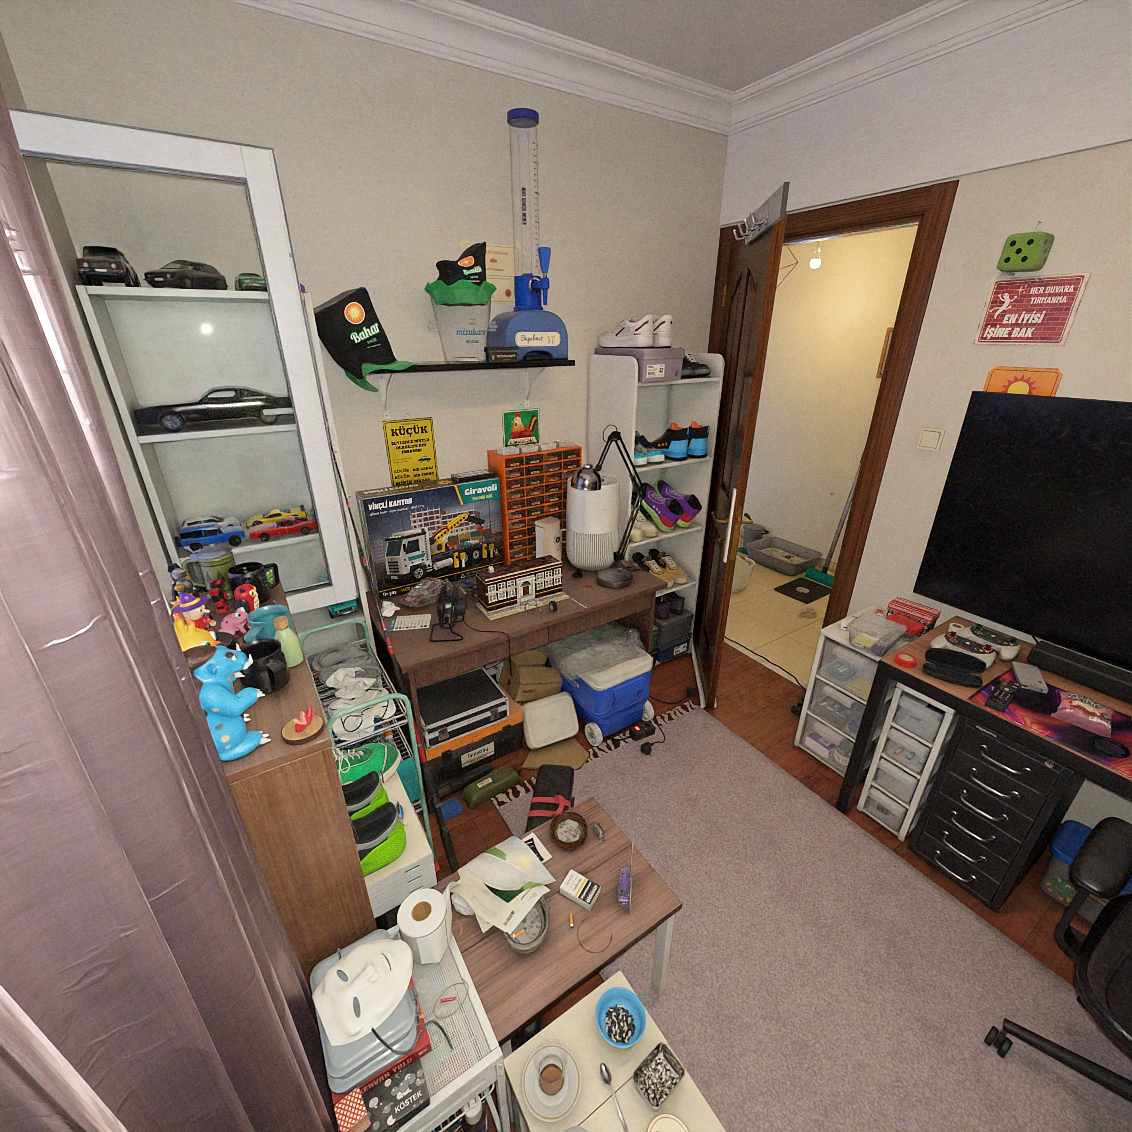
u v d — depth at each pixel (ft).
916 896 5.652
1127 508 4.959
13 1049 0.688
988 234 5.597
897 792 6.957
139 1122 1.444
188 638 3.198
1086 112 4.778
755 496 14.879
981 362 5.898
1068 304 5.190
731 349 7.802
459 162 6.006
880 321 11.120
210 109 4.776
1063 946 4.026
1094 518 5.173
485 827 6.478
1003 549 5.881
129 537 1.928
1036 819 4.989
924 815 5.921
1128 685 5.016
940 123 5.674
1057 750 4.559
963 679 5.386
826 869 5.938
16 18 4.037
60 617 1.206
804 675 9.339
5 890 1.065
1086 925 5.392
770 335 13.348
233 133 4.913
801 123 6.876
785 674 9.361
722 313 8.612
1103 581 5.239
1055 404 5.198
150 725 1.422
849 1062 4.367
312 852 3.258
